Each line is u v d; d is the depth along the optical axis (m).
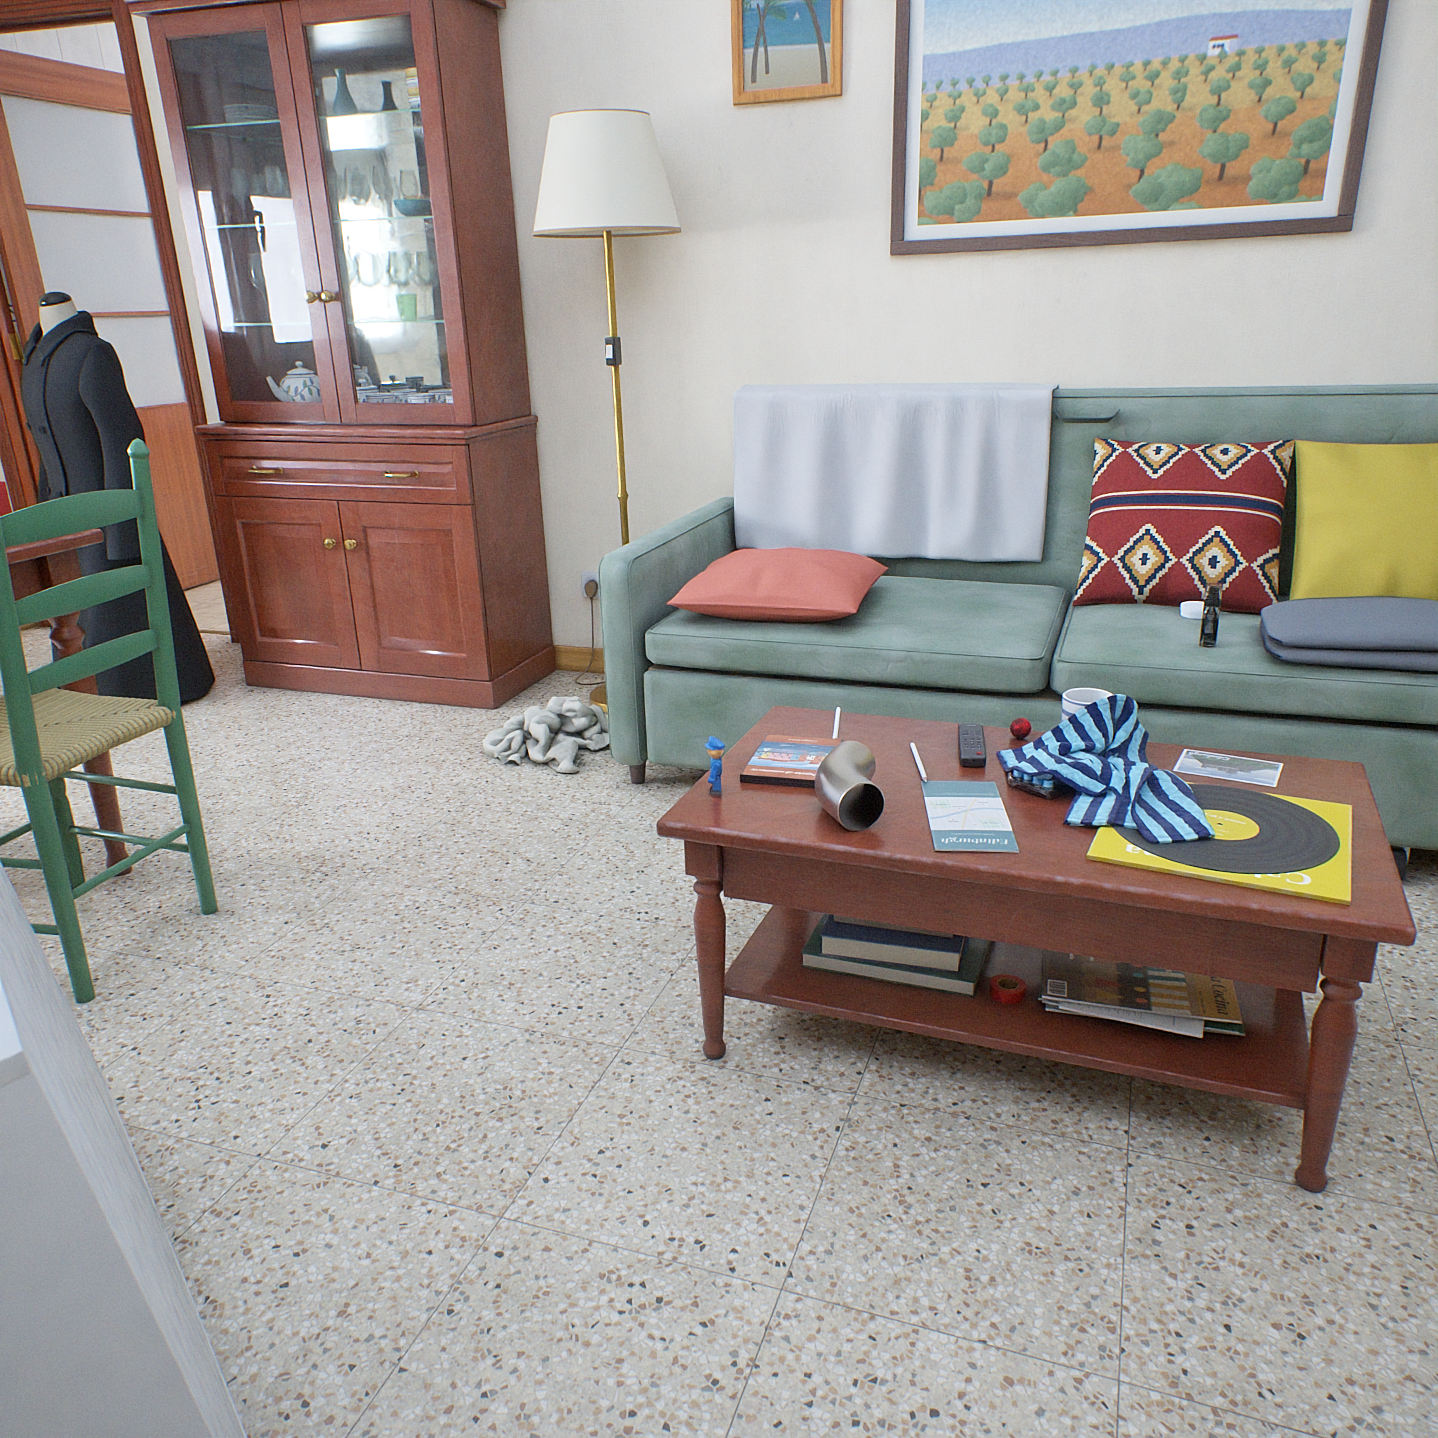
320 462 3.556
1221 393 2.889
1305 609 2.505
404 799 3.001
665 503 3.684
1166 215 2.967
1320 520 2.722
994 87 3.003
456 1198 1.667
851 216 3.226
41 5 3.841
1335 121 2.795
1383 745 2.347
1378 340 2.915
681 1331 1.445
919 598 2.989
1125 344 3.102
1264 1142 1.730
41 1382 0.711
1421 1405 1.335
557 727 3.280
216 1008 2.137
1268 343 2.993
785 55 3.147
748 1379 1.380
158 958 2.308
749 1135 1.769
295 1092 1.903
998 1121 1.784
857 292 3.285
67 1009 1.656
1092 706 1.911
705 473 3.608
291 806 2.982
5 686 1.960
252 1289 1.531
